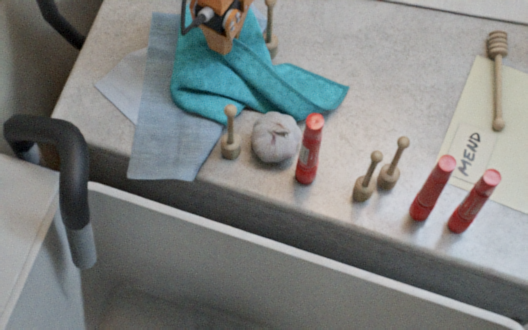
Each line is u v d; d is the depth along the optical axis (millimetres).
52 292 1006
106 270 1166
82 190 872
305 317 1117
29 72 1092
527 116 995
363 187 939
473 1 1038
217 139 971
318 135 851
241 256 988
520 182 970
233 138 942
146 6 1034
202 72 970
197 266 1074
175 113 984
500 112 985
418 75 1010
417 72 1012
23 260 926
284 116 954
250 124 988
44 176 955
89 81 1002
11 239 932
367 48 1020
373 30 1028
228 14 875
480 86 1006
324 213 957
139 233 1033
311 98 997
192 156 957
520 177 972
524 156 980
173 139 973
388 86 1006
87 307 1146
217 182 967
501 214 959
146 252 1091
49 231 942
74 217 882
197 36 990
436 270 986
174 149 967
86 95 997
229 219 1066
